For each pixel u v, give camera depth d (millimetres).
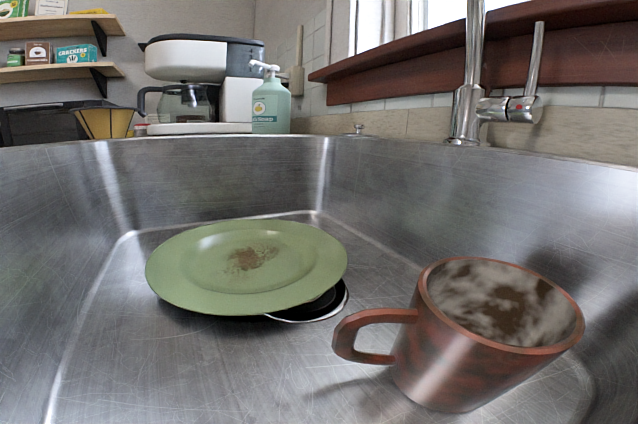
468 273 131
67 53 709
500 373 66
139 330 146
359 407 99
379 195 308
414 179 257
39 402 66
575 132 186
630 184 97
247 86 492
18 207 118
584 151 182
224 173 361
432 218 239
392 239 292
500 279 123
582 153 184
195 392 103
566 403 78
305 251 281
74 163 212
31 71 641
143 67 986
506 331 116
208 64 440
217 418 88
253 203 396
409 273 244
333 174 400
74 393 83
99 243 234
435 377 85
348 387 114
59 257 152
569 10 129
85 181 233
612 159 160
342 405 101
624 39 118
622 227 102
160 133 464
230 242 300
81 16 621
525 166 157
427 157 239
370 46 489
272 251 281
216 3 987
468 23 191
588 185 120
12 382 60
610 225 108
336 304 194
